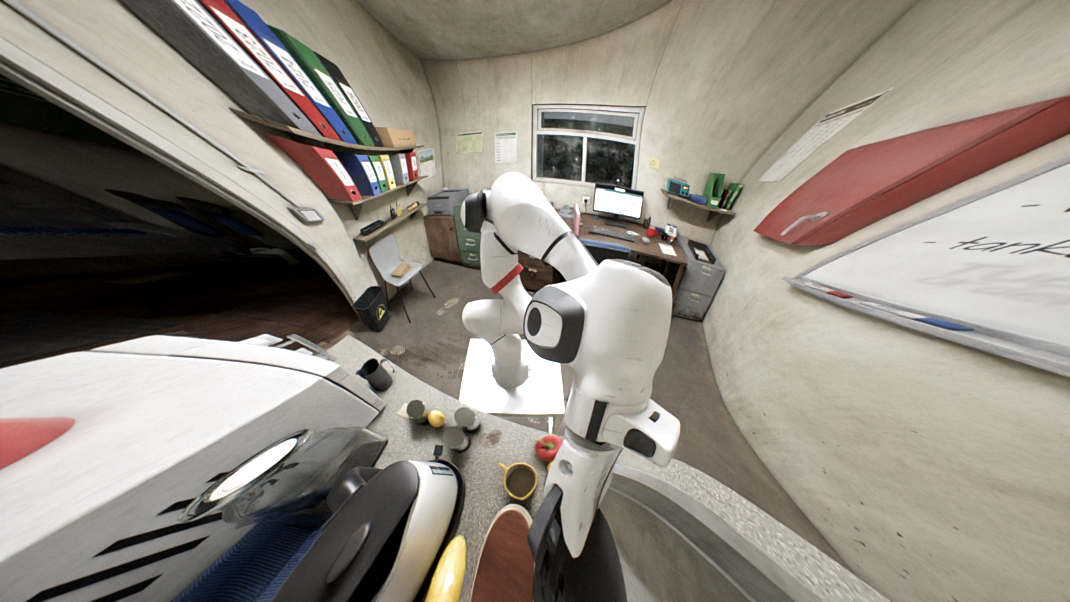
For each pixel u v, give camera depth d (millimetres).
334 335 1920
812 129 1440
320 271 2960
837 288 1043
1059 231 863
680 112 1639
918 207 1015
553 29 1498
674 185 1892
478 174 2684
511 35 1564
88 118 1207
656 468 504
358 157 1444
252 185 1320
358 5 1705
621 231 2216
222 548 447
